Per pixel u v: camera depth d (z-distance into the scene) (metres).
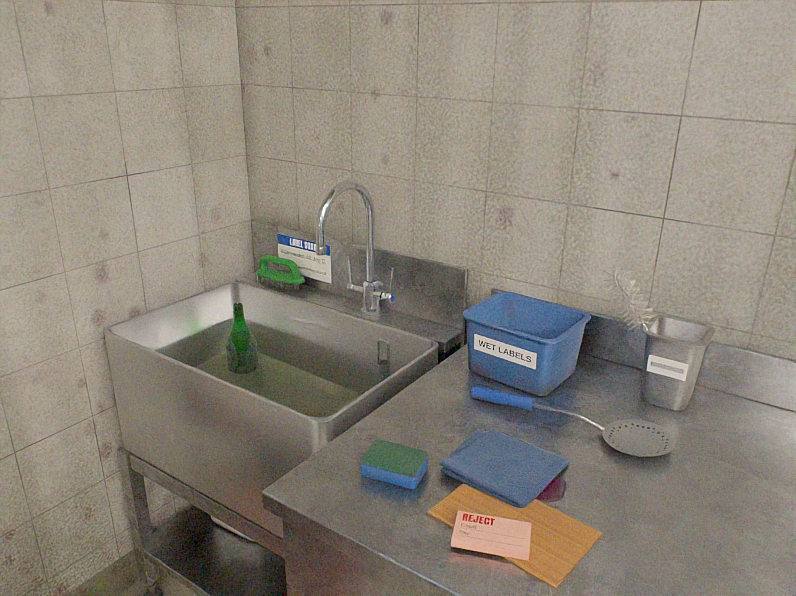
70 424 1.655
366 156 1.684
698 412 1.232
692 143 1.237
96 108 1.524
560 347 1.250
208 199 1.856
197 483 1.539
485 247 1.565
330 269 1.804
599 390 1.304
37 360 1.544
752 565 0.873
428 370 1.514
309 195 1.839
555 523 0.937
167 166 1.719
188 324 1.800
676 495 1.006
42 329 1.537
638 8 1.219
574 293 1.470
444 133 1.533
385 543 0.901
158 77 1.638
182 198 1.781
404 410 1.224
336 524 0.935
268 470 1.356
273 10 1.710
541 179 1.431
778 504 0.989
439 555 0.882
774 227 1.202
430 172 1.588
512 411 1.226
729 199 1.230
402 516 0.953
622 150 1.314
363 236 1.772
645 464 1.078
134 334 1.662
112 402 1.744
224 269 1.966
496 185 1.498
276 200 1.920
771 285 1.234
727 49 1.158
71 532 1.730
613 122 1.308
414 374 1.462
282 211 1.920
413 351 1.595
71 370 1.623
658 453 1.081
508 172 1.471
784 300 1.229
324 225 1.472
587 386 1.319
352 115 1.669
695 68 1.196
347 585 0.961
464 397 1.271
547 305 1.384
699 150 1.234
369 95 1.621
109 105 1.548
